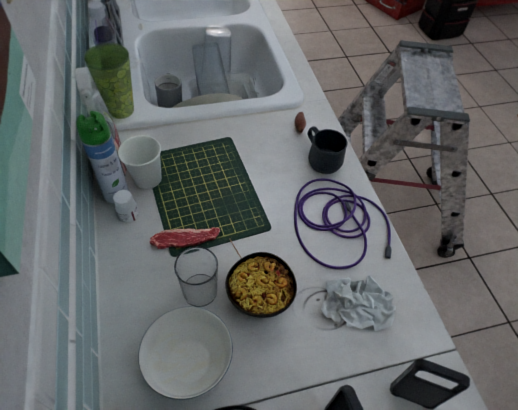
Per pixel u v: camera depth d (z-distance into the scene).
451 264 1.968
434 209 2.155
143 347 0.710
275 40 1.339
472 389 0.756
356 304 0.820
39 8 0.806
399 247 0.926
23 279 0.504
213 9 1.748
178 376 0.734
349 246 0.920
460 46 3.059
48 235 0.589
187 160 1.040
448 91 1.516
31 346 0.487
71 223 0.723
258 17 1.414
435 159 1.959
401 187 2.231
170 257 0.880
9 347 0.437
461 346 1.738
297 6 3.266
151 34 1.338
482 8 3.404
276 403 0.724
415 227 2.082
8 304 0.452
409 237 2.045
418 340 0.804
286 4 3.275
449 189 1.680
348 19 3.194
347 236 0.928
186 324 0.768
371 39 3.050
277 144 1.093
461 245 1.960
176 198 0.969
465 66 2.914
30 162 0.602
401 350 0.790
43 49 0.783
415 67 1.594
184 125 1.116
